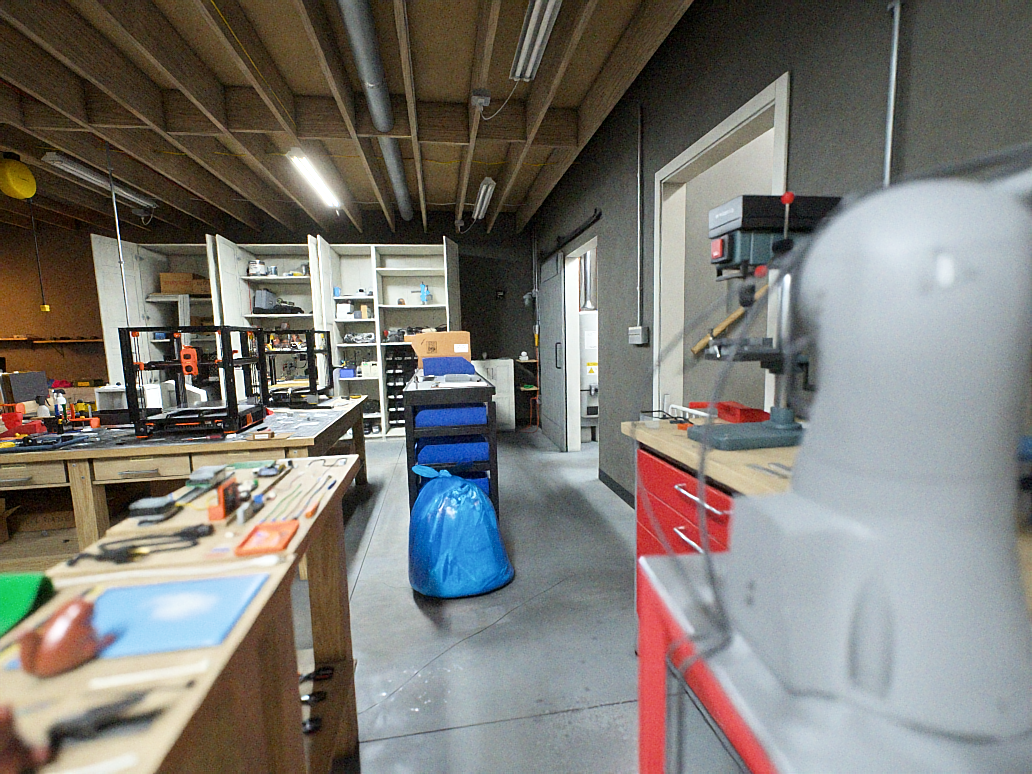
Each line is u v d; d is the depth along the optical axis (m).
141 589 0.662
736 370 2.921
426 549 2.161
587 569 2.485
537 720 1.512
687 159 2.400
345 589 1.391
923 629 0.386
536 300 6.152
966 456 0.370
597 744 1.418
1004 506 0.385
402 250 5.848
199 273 5.784
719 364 2.898
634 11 2.466
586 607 2.137
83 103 2.934
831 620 0.418
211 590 0.654
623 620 2.032
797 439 1.308
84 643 0.507
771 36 1.799
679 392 2.857
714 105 2.177
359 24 2.140
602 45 2.747
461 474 2.839
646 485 1.622
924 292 0.350
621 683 1.664
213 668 0.501
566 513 3.282
